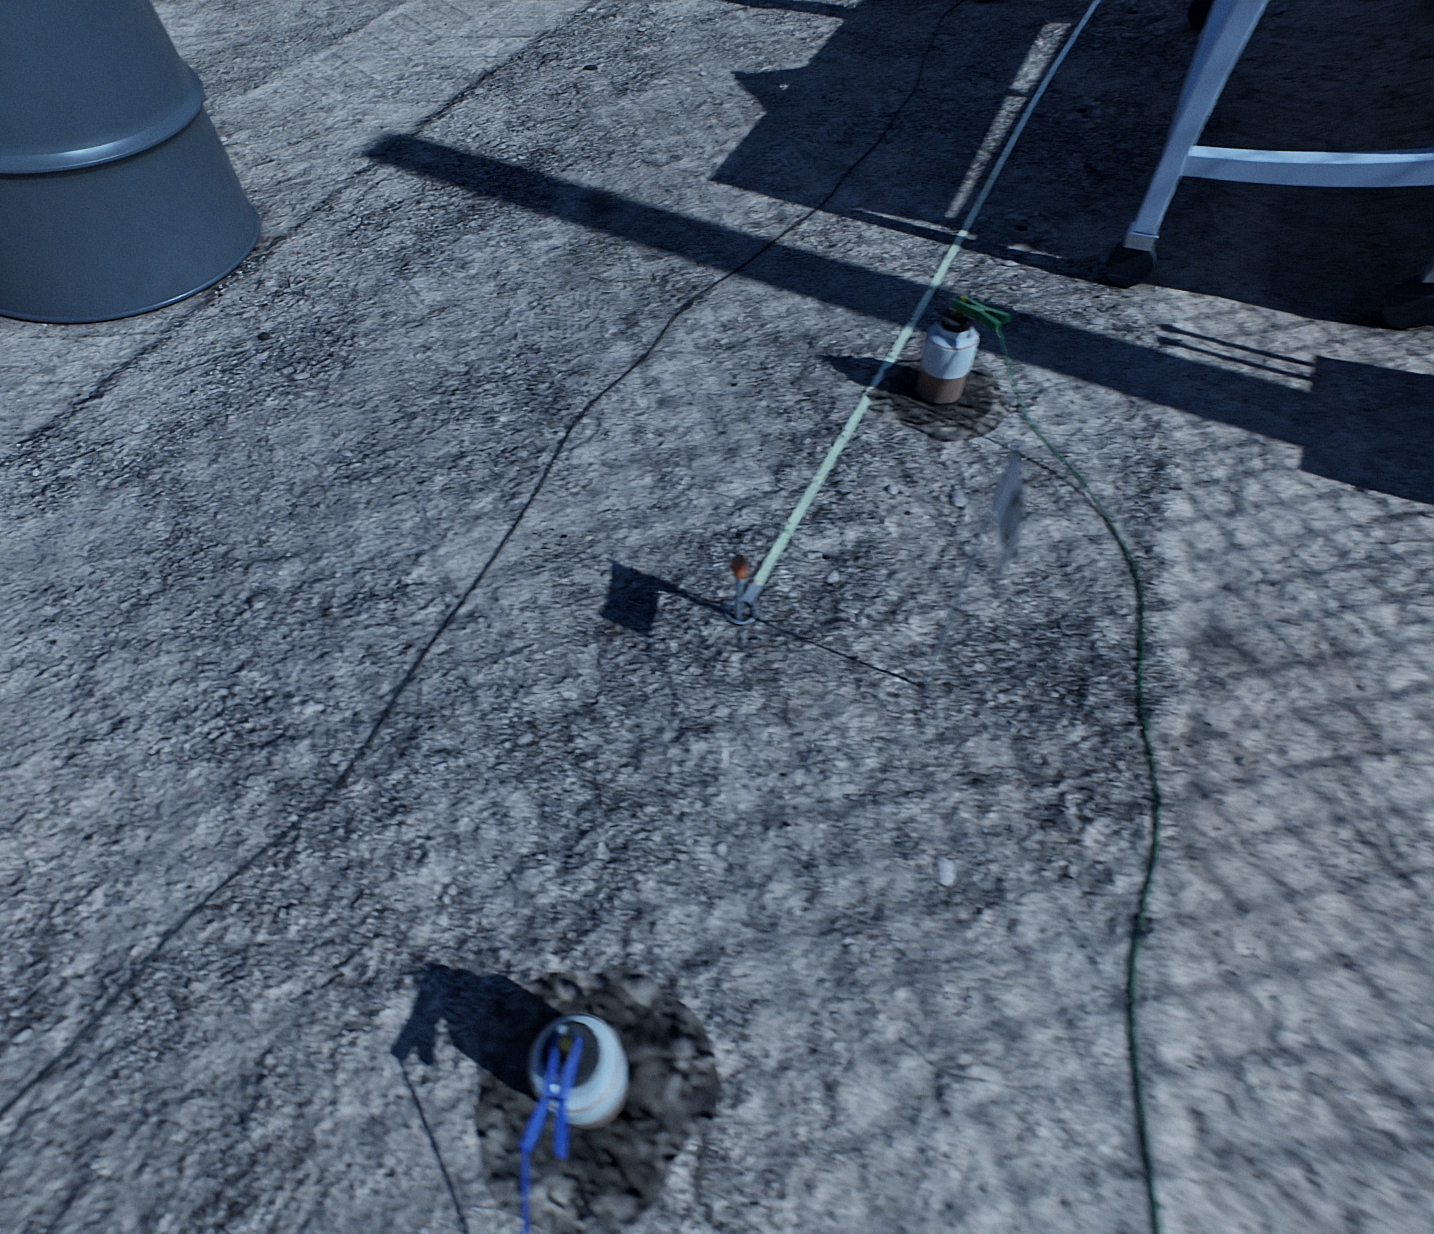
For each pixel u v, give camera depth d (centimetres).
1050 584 104.9
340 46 209.5
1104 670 97.2
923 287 143.9
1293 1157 69.8
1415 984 77.3
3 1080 75.2
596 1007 76.4
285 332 139.7
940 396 123.8
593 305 142.8
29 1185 71.0
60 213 130.3
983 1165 69.1
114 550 111.4
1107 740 91.8
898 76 194.3
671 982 77.8
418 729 94.3
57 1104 73.8
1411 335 132.0
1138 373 129.0
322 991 78.0
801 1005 76.5
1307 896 81.5
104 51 125.7
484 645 101.0
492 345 136.7
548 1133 70.7
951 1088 72.3
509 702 96.1
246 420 126.6
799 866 84.0
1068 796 88.0
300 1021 76.6
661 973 78.3
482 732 93.9
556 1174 68.9
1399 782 88.4
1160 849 84.4
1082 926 80.2
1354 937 79.4
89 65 124.7
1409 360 128.6
